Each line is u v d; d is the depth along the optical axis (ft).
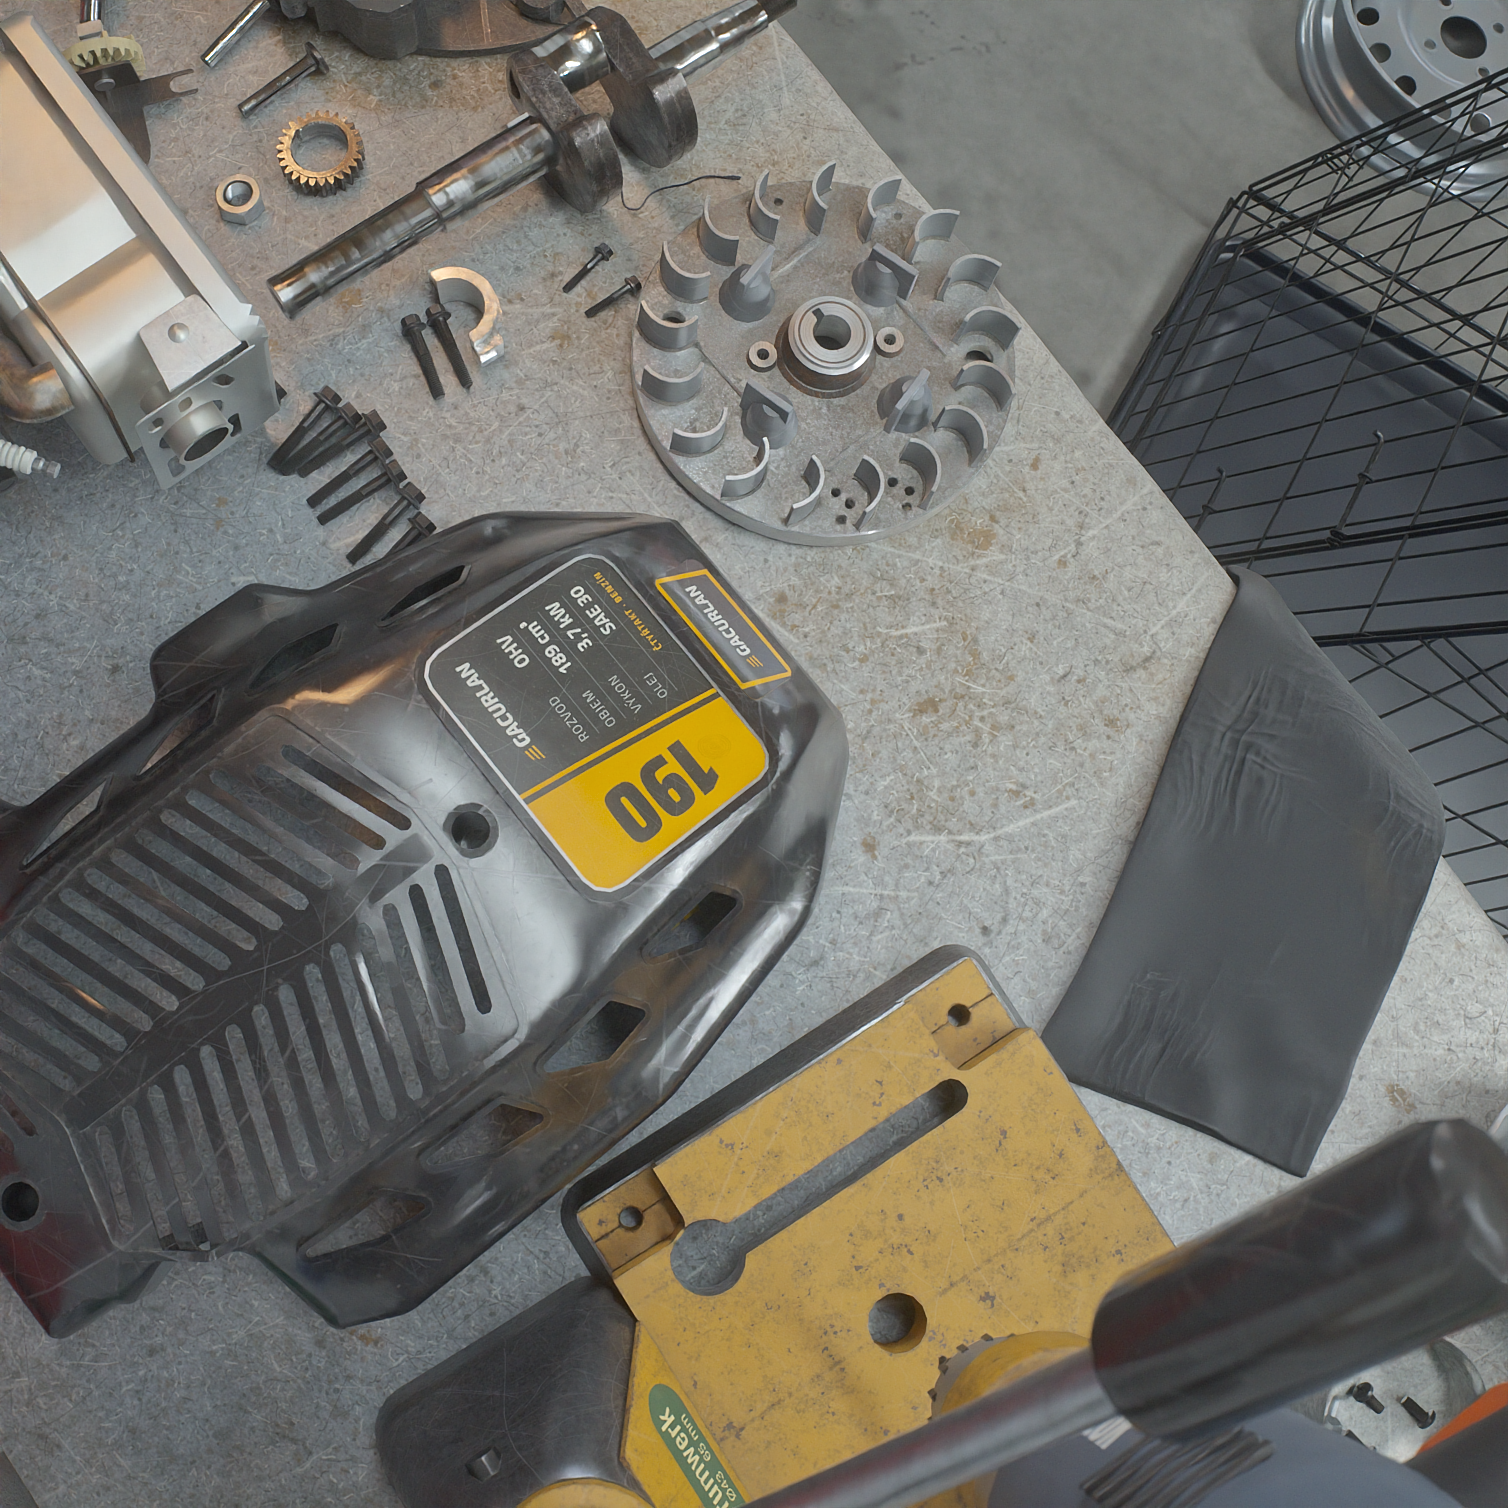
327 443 2.516
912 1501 0.824
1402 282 5.556
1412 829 2.378
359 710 2.044
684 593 2.203
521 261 2.604
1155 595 2.483
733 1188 2.101
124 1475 2.113
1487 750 5.411
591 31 2.478
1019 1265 2.082
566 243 2.614
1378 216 5.989
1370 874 2.364
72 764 2.374
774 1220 2.231
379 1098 2.261
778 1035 2.300
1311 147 6.059
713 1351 2.046
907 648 2.453
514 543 2.263
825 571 2.482
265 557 2.466
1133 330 5.831
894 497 2.455
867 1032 2.158
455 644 2.087
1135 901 2.326
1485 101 5.817
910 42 6.126
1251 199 5.650
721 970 2.143
